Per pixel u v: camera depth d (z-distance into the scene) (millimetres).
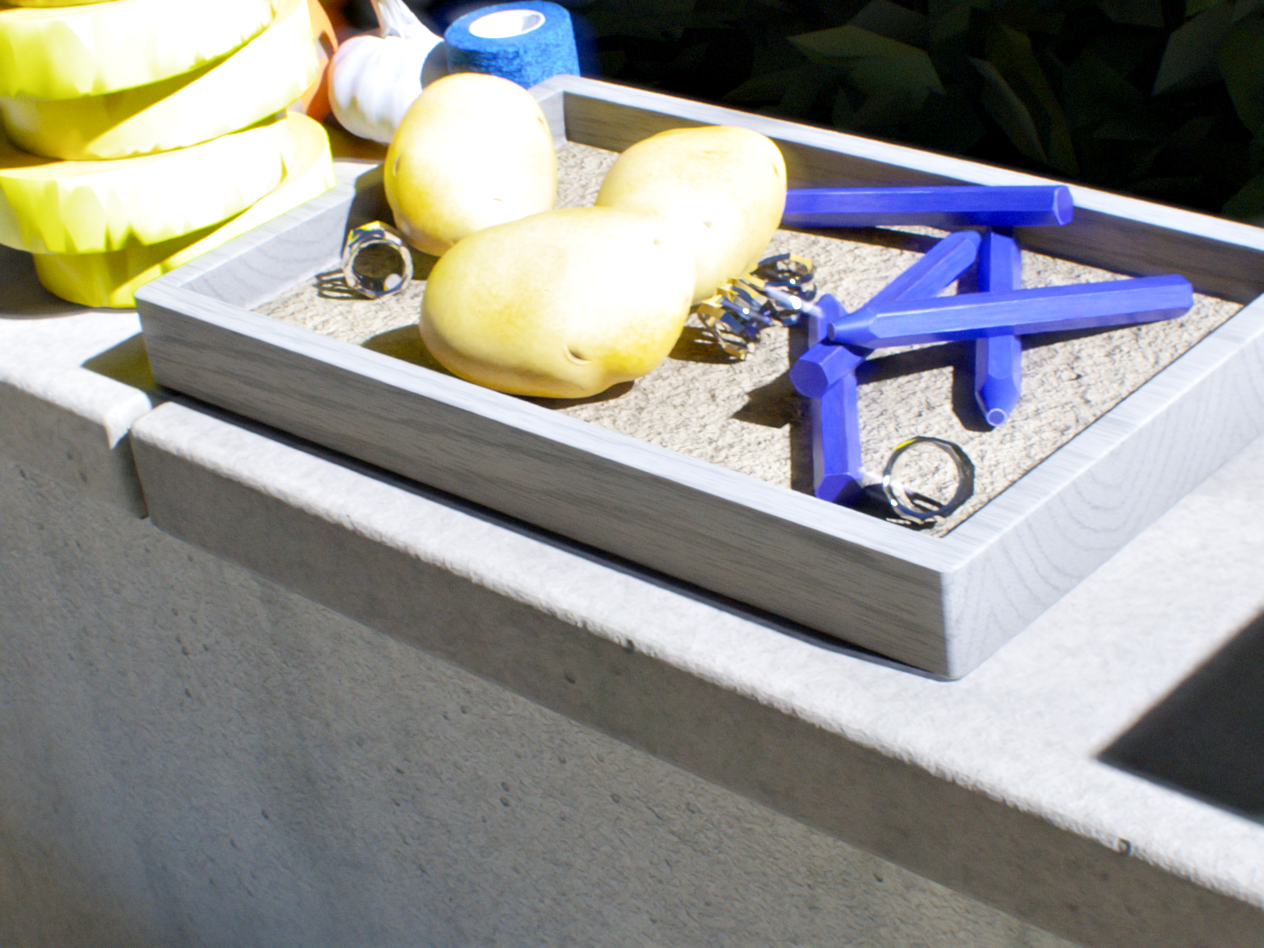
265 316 836
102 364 906
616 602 727
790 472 747
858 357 765
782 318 826
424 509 787
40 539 1024
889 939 743
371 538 785
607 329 773
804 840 751
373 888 956
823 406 754
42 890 1199
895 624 675
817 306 811
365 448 810
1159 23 1086
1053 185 828
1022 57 1148
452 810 887
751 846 771
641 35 1319
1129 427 702
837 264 862
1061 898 633
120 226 903
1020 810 630
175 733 1015
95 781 1094
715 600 721
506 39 984
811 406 767
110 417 874
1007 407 748
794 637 700
